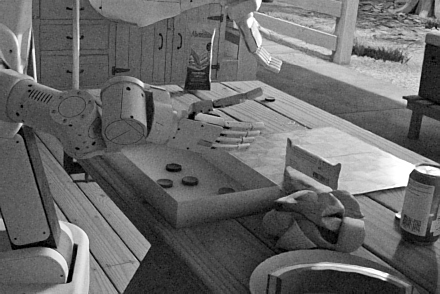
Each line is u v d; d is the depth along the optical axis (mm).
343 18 6200
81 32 4170
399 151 1491
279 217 990
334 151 1440
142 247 2518
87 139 1093
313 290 859
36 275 1520
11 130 1384
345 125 1654
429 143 4133
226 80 4975
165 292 1213
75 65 1307
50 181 3043
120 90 1092
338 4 6206
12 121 1139
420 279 938
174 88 1858
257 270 888
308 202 1049
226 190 1159
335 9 6251
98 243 2518
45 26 4043
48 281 1529
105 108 1084
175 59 4573
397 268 969
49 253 1522
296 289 844
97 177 1246
